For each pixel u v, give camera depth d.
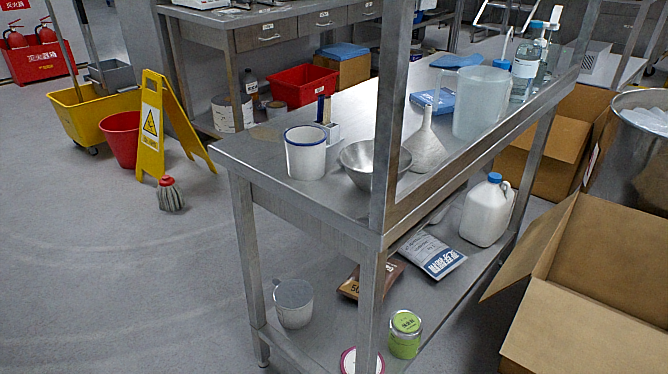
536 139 1.508
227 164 0.962
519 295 1.701
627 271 1.547
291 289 1.312
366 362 0.964
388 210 0.697
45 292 1.698
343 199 0.806
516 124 1.071
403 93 0.598
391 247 0.942
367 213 0.755
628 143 1.648
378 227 0.713
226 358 1.452
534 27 1.109
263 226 2.057
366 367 0.972
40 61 3.643
